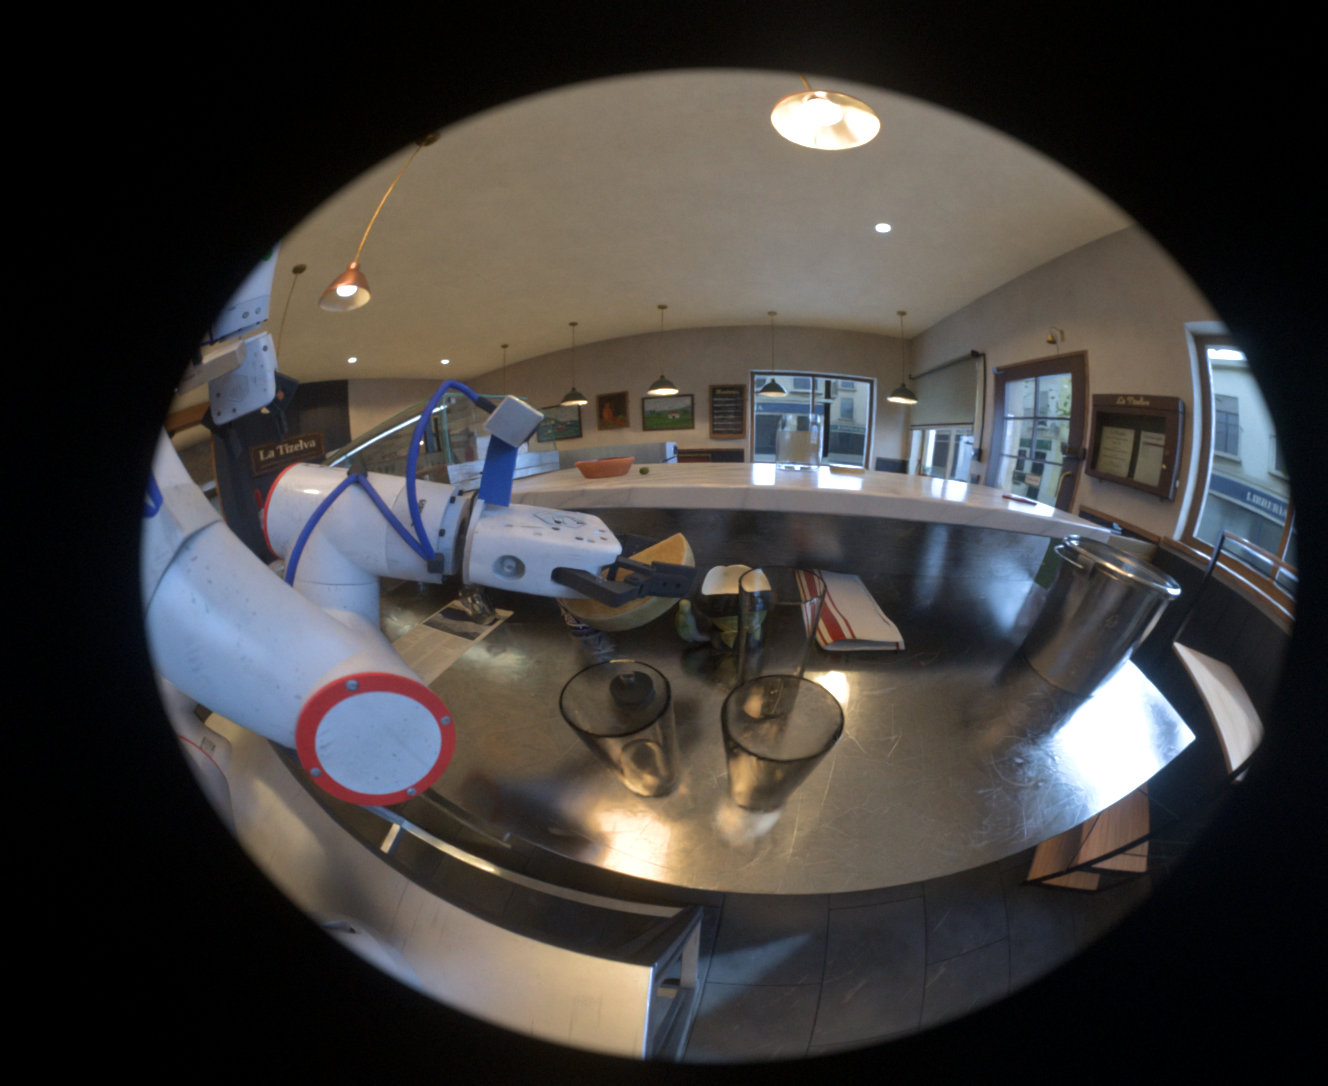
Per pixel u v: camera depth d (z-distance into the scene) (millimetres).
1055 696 213
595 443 3720
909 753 202
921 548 521
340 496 93
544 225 664
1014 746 175
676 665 333
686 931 167
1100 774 96
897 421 3062
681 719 259
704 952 259
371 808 299
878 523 513
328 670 54
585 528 210
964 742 198
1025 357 1029
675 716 263
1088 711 172
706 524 562
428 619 385
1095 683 181
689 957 210
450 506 150
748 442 3493
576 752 214
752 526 551
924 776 176
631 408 3439
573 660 332
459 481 469
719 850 138
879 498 358
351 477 95
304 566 79
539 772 188
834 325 2515
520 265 1014
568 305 1850
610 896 425
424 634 346
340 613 96
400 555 125
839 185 431
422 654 304
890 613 423
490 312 1560
